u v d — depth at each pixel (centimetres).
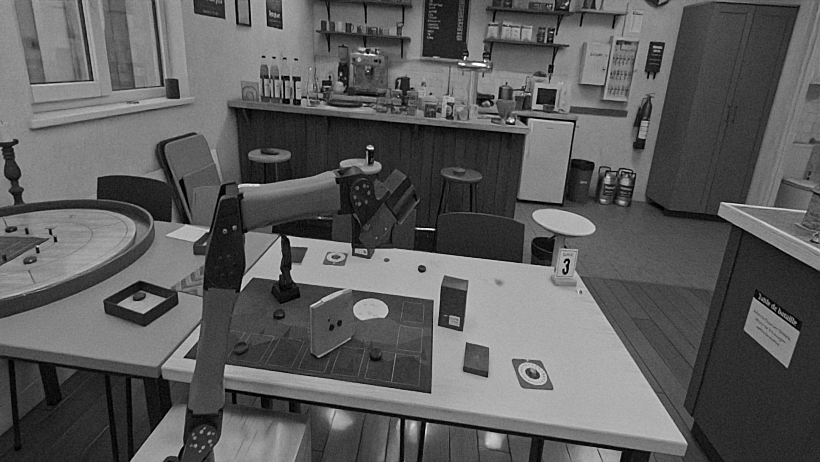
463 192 333.2
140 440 164.6
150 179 180.8
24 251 122.1
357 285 123.8
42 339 92.0
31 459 154.0
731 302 165.0
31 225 139.3
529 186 485.3
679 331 265.0
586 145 528.1
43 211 150.8
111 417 148.7
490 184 329.2
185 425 66.4
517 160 322.1
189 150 259.8
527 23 489.6
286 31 434.9
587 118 519.5
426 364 93.5
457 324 106.0
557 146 470.2
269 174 346.5
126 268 123.0
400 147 329.1
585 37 495.8
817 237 134.8
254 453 80.0
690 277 339.5
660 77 498.7
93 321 99.1
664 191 490.9
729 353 164.3
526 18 497.1
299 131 334.2
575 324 113.2
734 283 164.0
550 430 81.1
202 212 178.1
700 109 448.8
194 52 274.6
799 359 133.8
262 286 118.9
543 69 510.0
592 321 115.2
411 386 86.9
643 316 278.5
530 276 137.5
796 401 133.9
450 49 513.4
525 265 144.9
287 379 86.4
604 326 113.4
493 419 81.8
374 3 495.6
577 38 497.0
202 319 64.2
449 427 181.8
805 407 130.7
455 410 82.3
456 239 170.4
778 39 424.0
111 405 148.3
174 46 264.5
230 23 318.9
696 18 450.2
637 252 379.8
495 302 120.7
